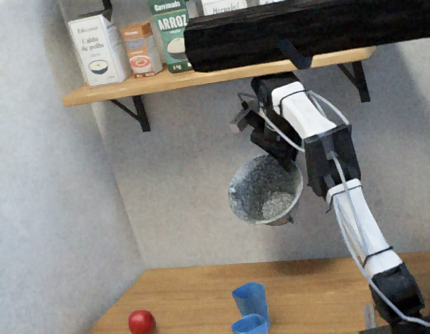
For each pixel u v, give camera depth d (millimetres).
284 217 2284
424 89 2187
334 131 1953
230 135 2438
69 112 2483
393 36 418
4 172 2244
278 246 2511
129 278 2643
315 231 2450
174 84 2227
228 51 450
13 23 2321
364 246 1894
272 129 2222
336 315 2160
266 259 2542
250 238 2536
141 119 2499
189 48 457
